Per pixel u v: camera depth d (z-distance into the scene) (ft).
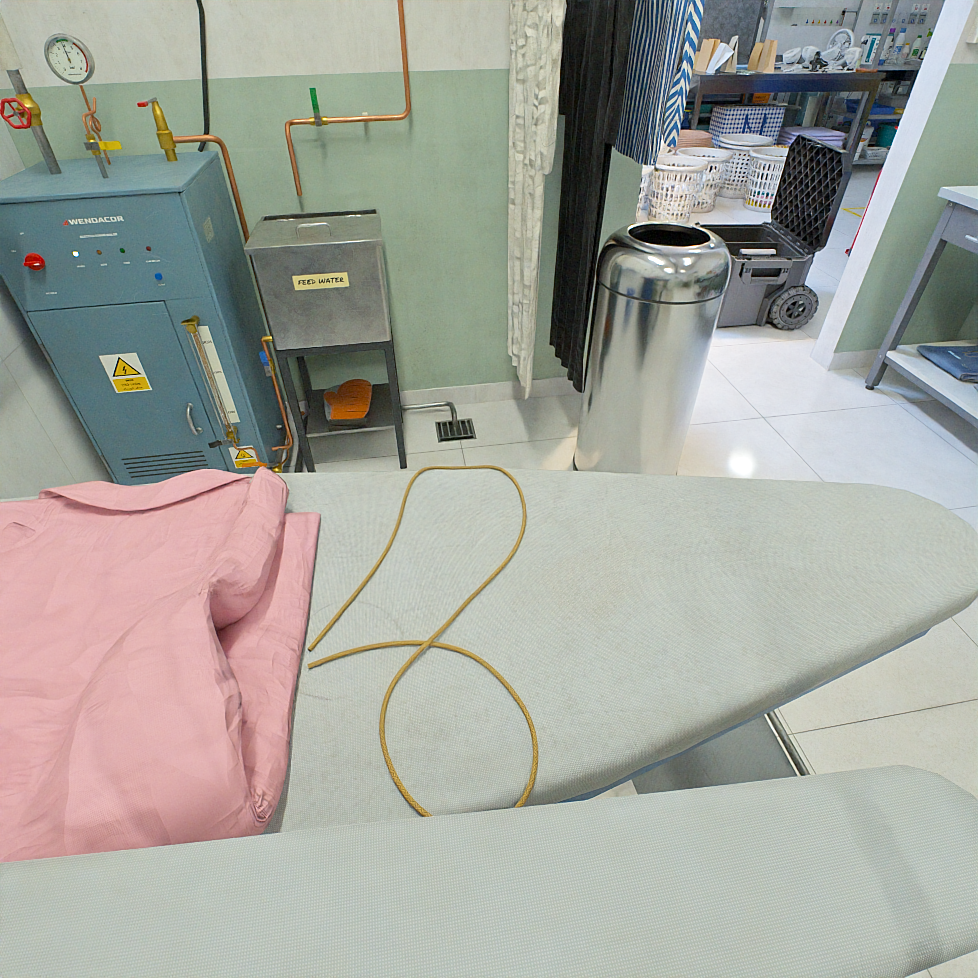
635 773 1.427
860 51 15.451
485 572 1.623
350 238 5.138
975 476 6.615
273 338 5.559
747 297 9.290
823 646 1.424
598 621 1.491
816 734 4.313
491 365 7.618
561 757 1.224
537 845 0.791
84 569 1.551
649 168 13.001
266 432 6.280
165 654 1.092
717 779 2.337
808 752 4.210
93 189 4.424
